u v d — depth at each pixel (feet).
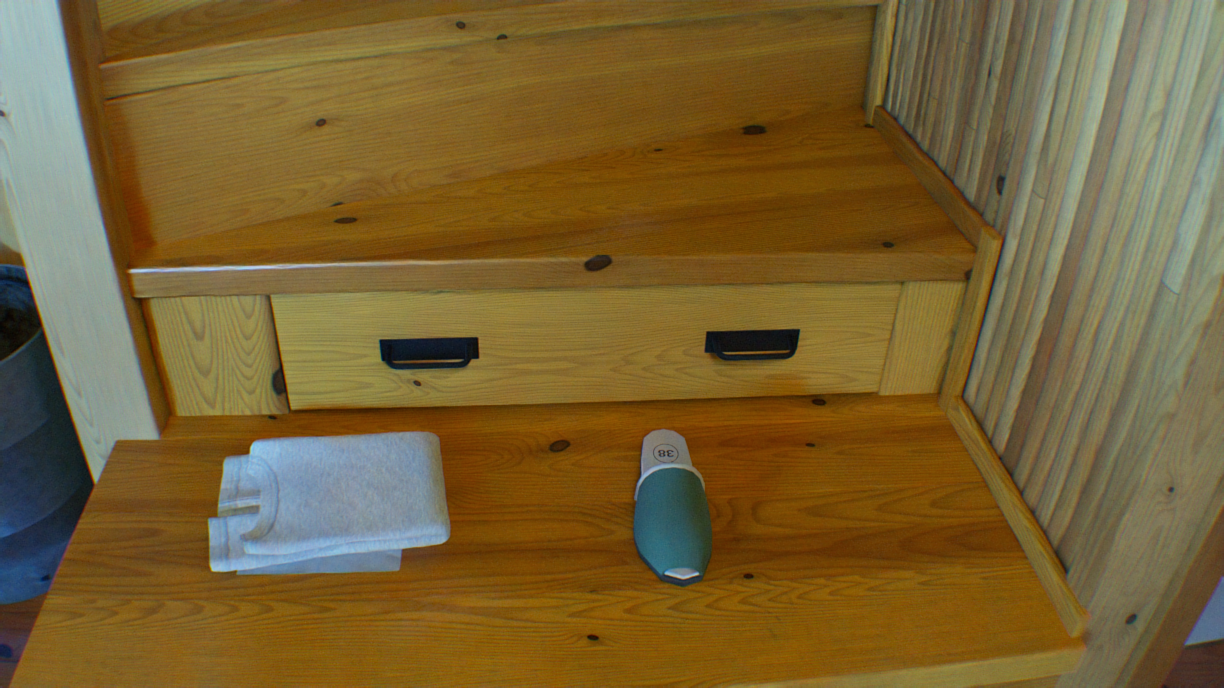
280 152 3.800
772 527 3.601
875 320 4.081
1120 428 2.960
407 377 4.026
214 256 3.660
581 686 2.987
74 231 3.373
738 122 4.875
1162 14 2.642
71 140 3.189
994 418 3.851
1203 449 2.763
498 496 3.703
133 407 3.809
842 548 3.514
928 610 3.264
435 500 3.547
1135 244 2.857
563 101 4.327
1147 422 2.772
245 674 2.957
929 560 3.465
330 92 3.782
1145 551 2.991
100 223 3.370
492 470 3.826
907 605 3.284
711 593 3.325
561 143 4.430
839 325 4.078
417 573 3.360
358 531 3.401
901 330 4.121
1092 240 3.102
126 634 3.050
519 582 3.344
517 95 4.200
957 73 4.067
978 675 3.112
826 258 3.819
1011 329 3.690
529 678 3.006
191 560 3.350
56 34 2.986
